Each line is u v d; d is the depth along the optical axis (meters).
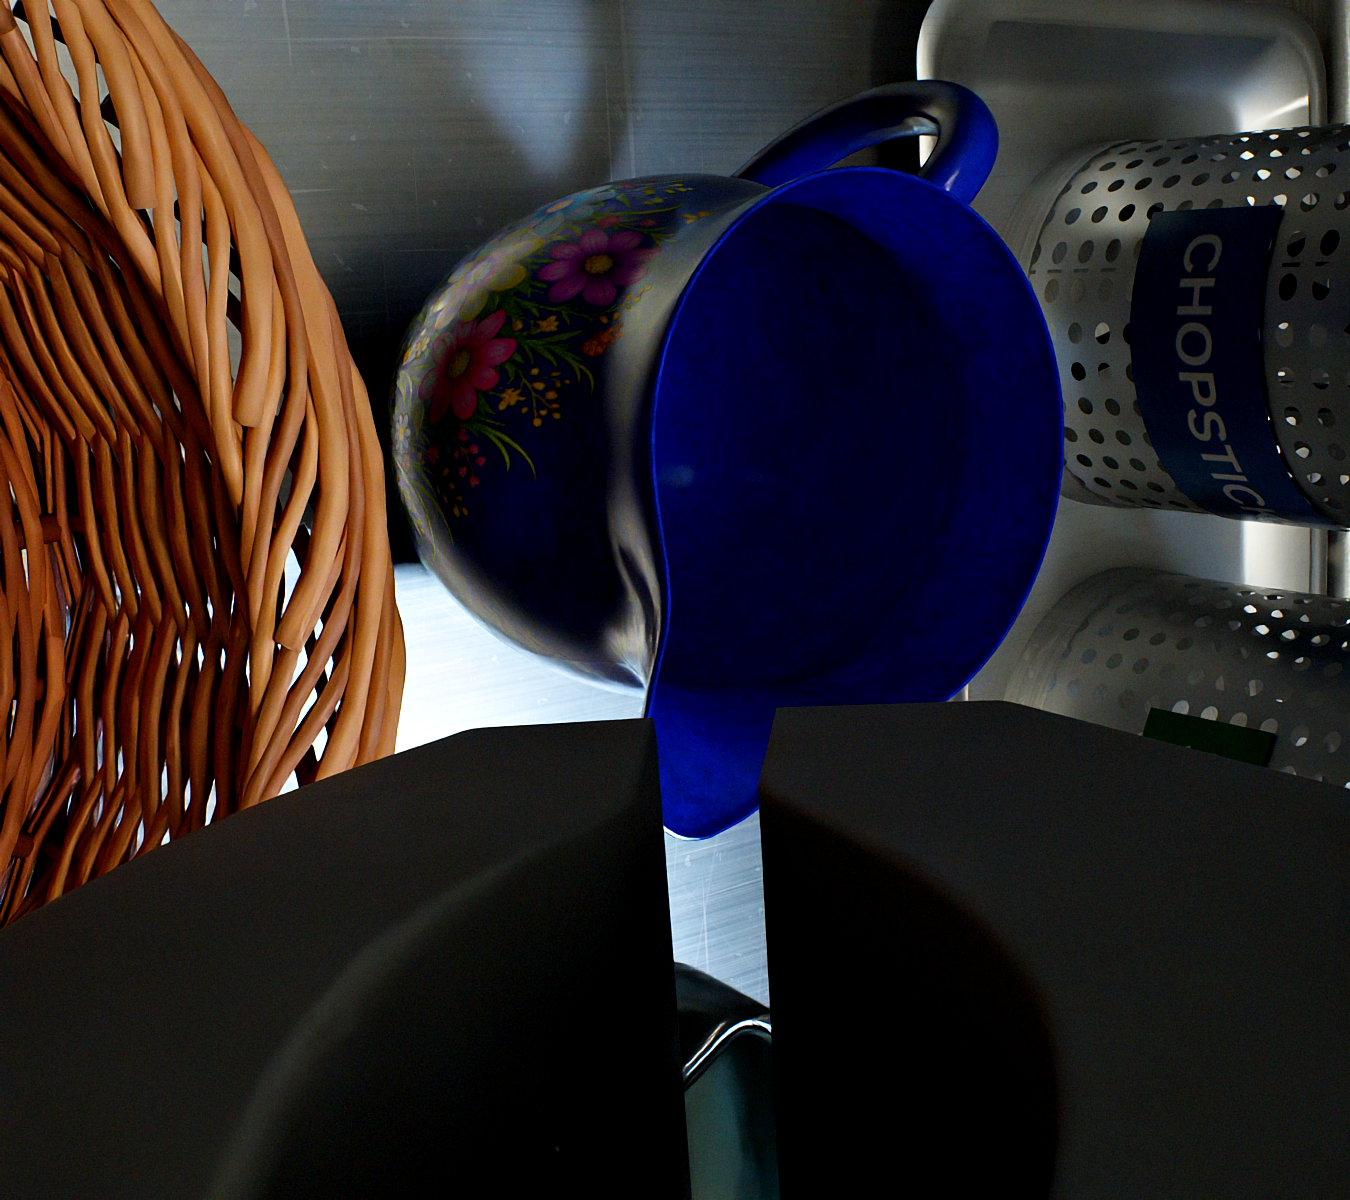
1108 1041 0.051
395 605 0.292
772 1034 0.088
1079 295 0.479
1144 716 0.450
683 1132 0.114
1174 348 0.415
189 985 0.060
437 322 0.327
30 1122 0.051
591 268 0.299
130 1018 0.058
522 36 0.384
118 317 0.280
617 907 0.082
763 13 0.419
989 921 0.061
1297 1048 0.050
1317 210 0.386
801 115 0.429
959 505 0.337
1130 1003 0.054
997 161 0.462
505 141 0.385
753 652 0.363
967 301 0.322
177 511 0.293
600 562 0.295
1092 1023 0.053
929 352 0.340
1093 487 0.474
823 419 0.379
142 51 0.252
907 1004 0.070
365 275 0.371
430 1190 0.068
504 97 0.383
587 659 0.316
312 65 0.358
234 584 0.287
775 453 0.390
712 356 0.394
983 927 0.061
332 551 0.277
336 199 0.365
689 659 0.369
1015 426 0.328
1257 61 0.502
